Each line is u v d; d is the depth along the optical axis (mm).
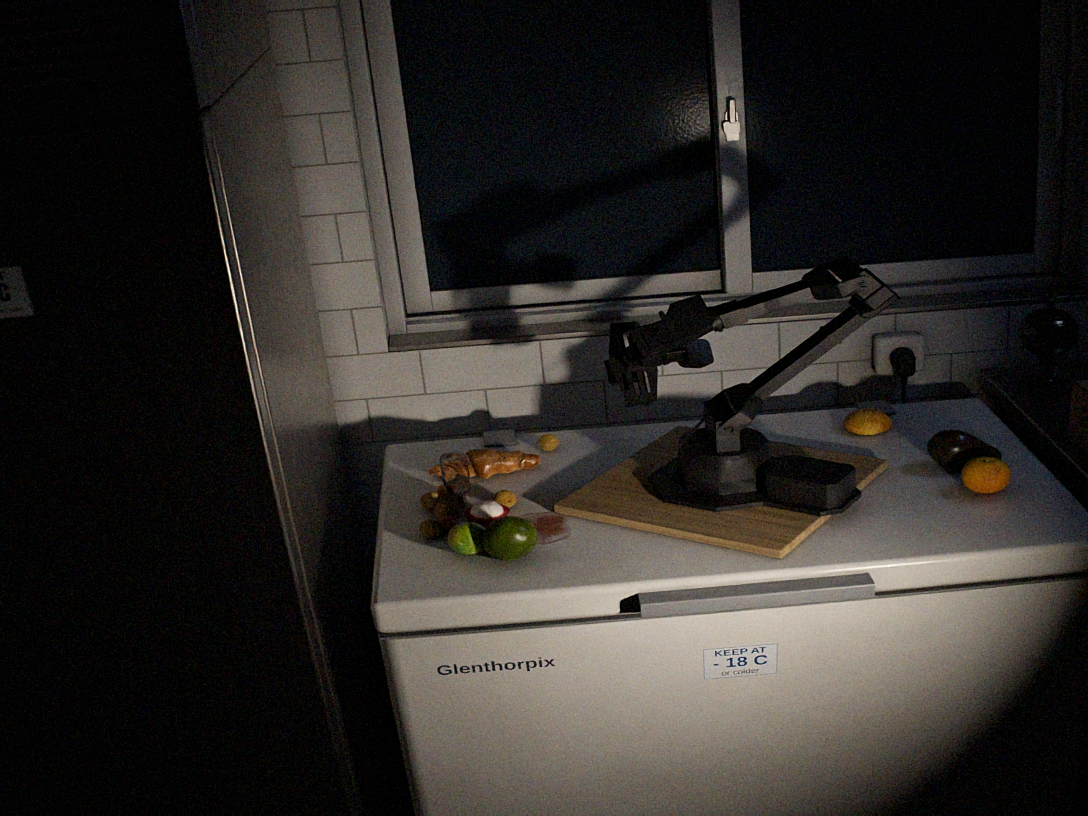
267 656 1957
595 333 2543
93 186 1629
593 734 2068
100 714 1989
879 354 2554
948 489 2153
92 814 2079
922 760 2136
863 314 2058
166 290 1695
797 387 2619
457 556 2054
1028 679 2074
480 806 2123
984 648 2040
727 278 2598
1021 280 2619
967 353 2607
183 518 1845
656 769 2108
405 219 2542
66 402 1757
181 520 1846
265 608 1919
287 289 2127
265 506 1844
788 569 1955
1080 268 2604
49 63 1556
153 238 1664
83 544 1855
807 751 2111
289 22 2249
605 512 2124
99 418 1770
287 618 1929
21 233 1649
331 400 2501
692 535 2044
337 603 2249
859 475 2186
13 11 1521
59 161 1611
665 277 2626
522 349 2549
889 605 1991
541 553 2046
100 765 2034
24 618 1905
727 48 2397
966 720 2103
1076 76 2437
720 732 2082
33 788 2049
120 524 1844
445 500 2235
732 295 2627
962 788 2170
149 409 1768
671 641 1996
